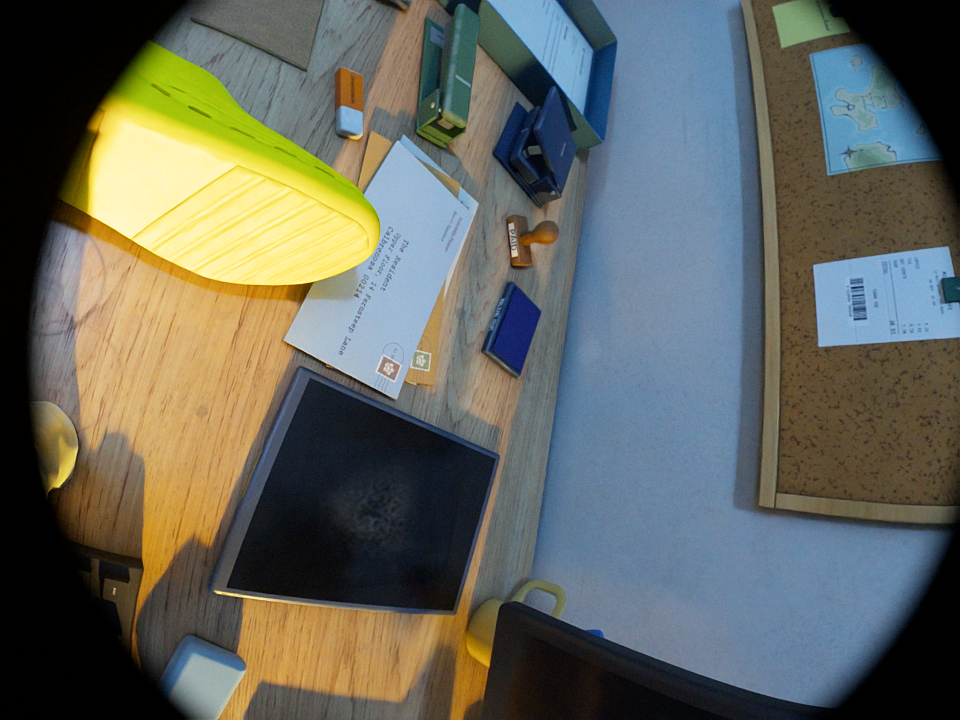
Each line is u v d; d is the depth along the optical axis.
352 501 0.342
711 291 0.492
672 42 0.645
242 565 0.276
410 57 0.411
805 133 0.445
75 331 0.216
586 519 0.516
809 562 0.350
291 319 0.321
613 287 0.590
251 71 0.295
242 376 0.292
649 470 0.481
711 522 0.420
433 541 0.401
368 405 0.357
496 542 0.478
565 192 0.611
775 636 0.348
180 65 0.206
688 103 0.590
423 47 0.418
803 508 0.353
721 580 0.396
